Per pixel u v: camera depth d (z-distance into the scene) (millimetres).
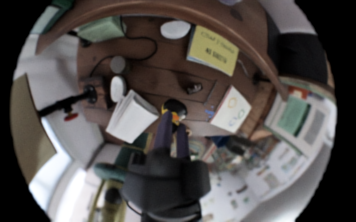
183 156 107
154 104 271
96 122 269
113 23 89
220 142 1134
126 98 195
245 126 434
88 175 552
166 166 53
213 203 1503
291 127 128
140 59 195
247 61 225
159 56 203
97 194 197
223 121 342
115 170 277
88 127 828
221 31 55
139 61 202
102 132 1128
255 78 259
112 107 253
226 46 180
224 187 2059
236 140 827
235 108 318
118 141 1259
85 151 705
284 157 884
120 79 191
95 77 167
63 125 388
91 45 136
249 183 1859
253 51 59
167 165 55
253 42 51
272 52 52
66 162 326
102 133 1138
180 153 113
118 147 1258
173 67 224
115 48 167
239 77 258
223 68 215
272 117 252
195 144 1514
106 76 194
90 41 125
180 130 148
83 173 546
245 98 310
